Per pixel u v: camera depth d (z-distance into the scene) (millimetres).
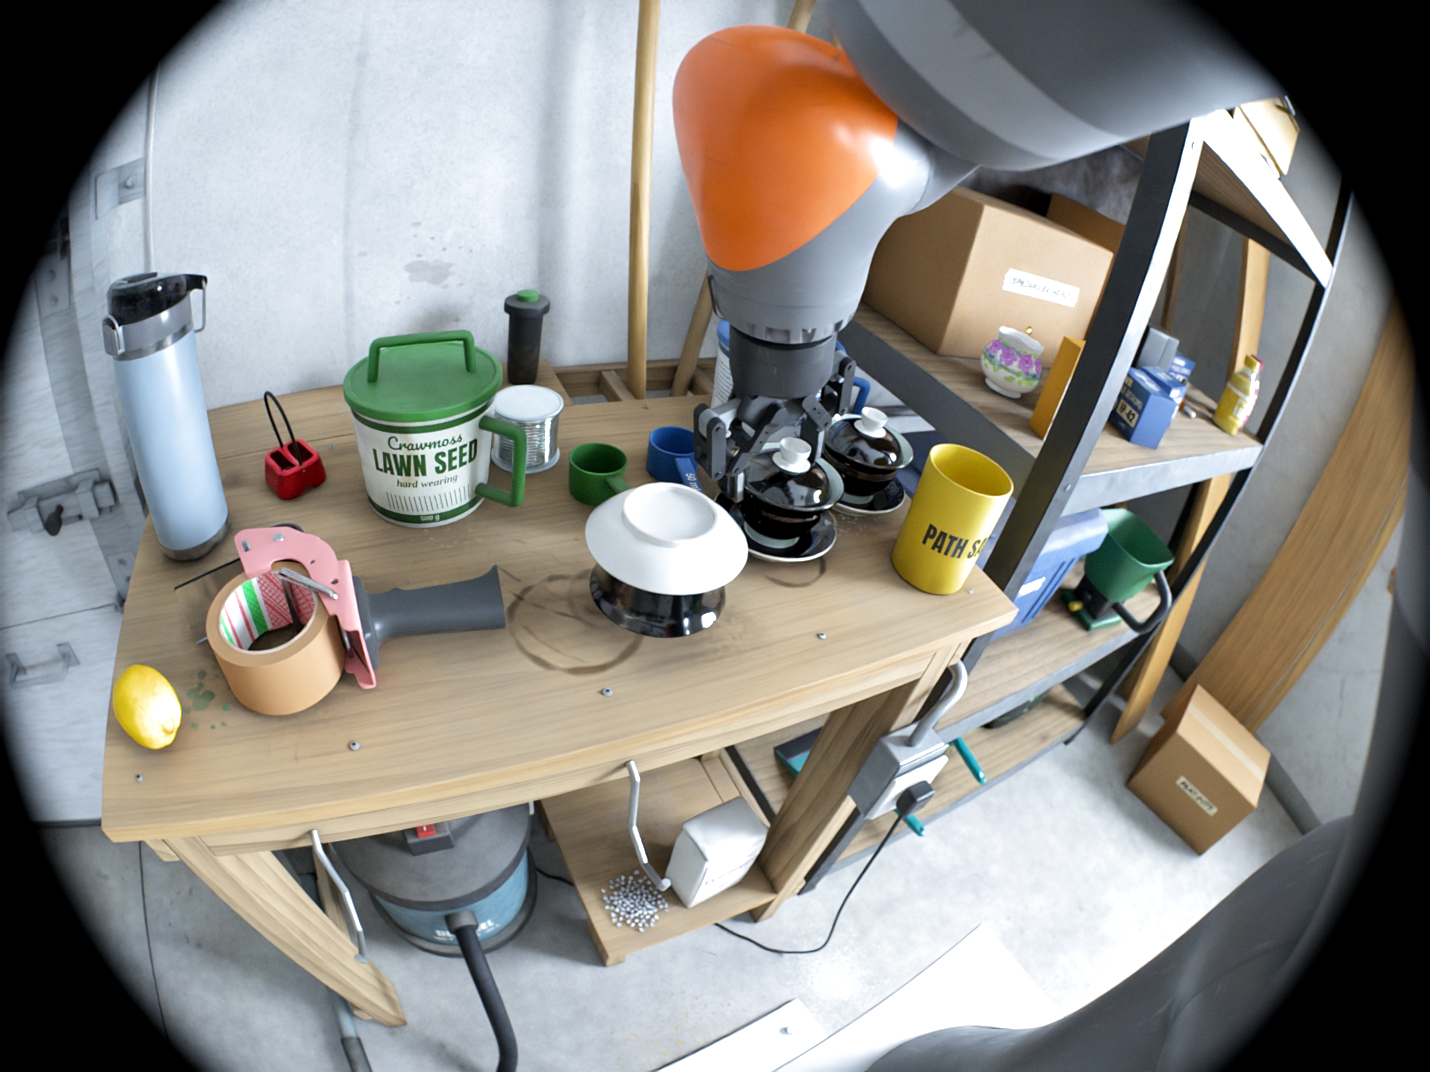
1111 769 1549
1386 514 1031
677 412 781
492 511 585
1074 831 1381
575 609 514
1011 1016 439
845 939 1132
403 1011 852
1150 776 1431
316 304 656
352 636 441
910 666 639
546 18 553
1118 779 1523
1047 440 604
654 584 433
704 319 862
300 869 972
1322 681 1352
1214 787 1268
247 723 365
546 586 527
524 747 411
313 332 676
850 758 805
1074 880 1268
